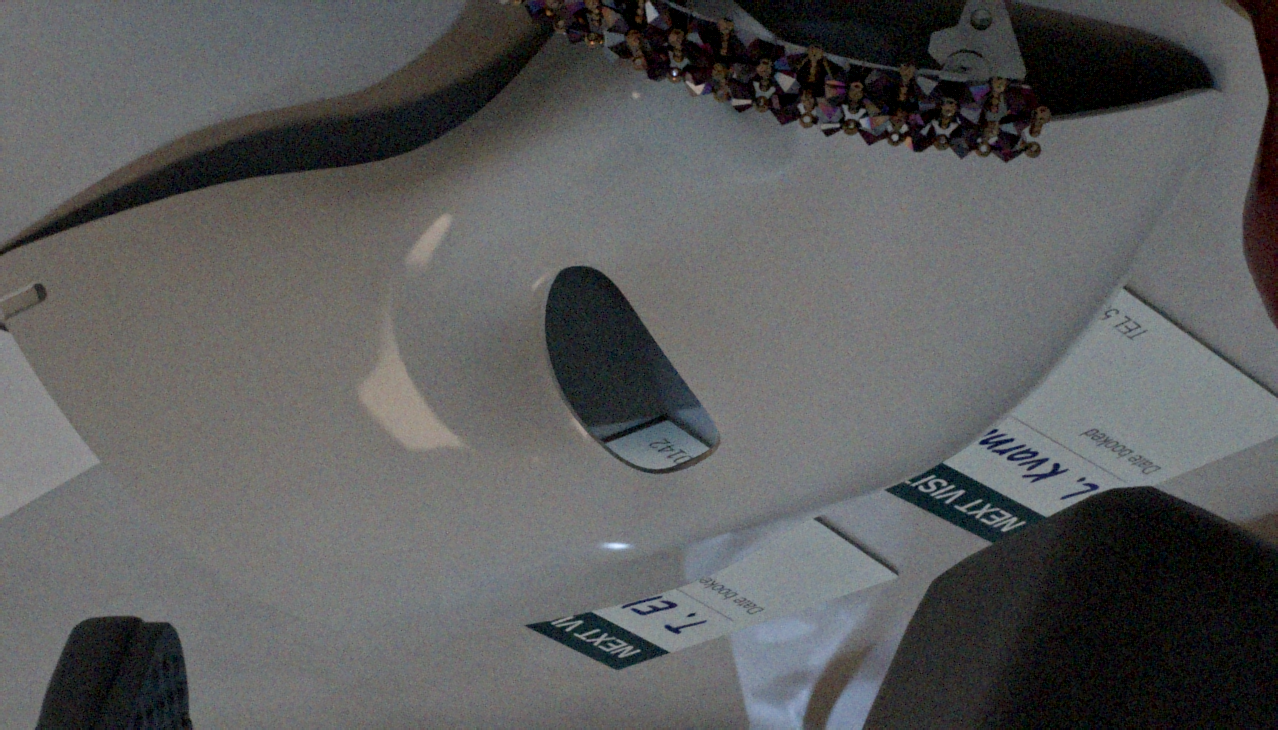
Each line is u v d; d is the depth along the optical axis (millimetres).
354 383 326
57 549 442
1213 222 387
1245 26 336
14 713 514
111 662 235
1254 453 474
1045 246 329
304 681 519
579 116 293
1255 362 436
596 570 365
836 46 328
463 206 316
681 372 331
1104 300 356
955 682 83
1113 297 360
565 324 389
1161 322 414
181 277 328
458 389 328
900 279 319
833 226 311
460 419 329
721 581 496
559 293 380
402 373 325
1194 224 386
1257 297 413
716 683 555
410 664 519
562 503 338
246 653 500
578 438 334
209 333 330
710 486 349
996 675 78
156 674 237
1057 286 338
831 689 570
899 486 463
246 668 508
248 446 337
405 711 545
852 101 258
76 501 425
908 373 332
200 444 340
